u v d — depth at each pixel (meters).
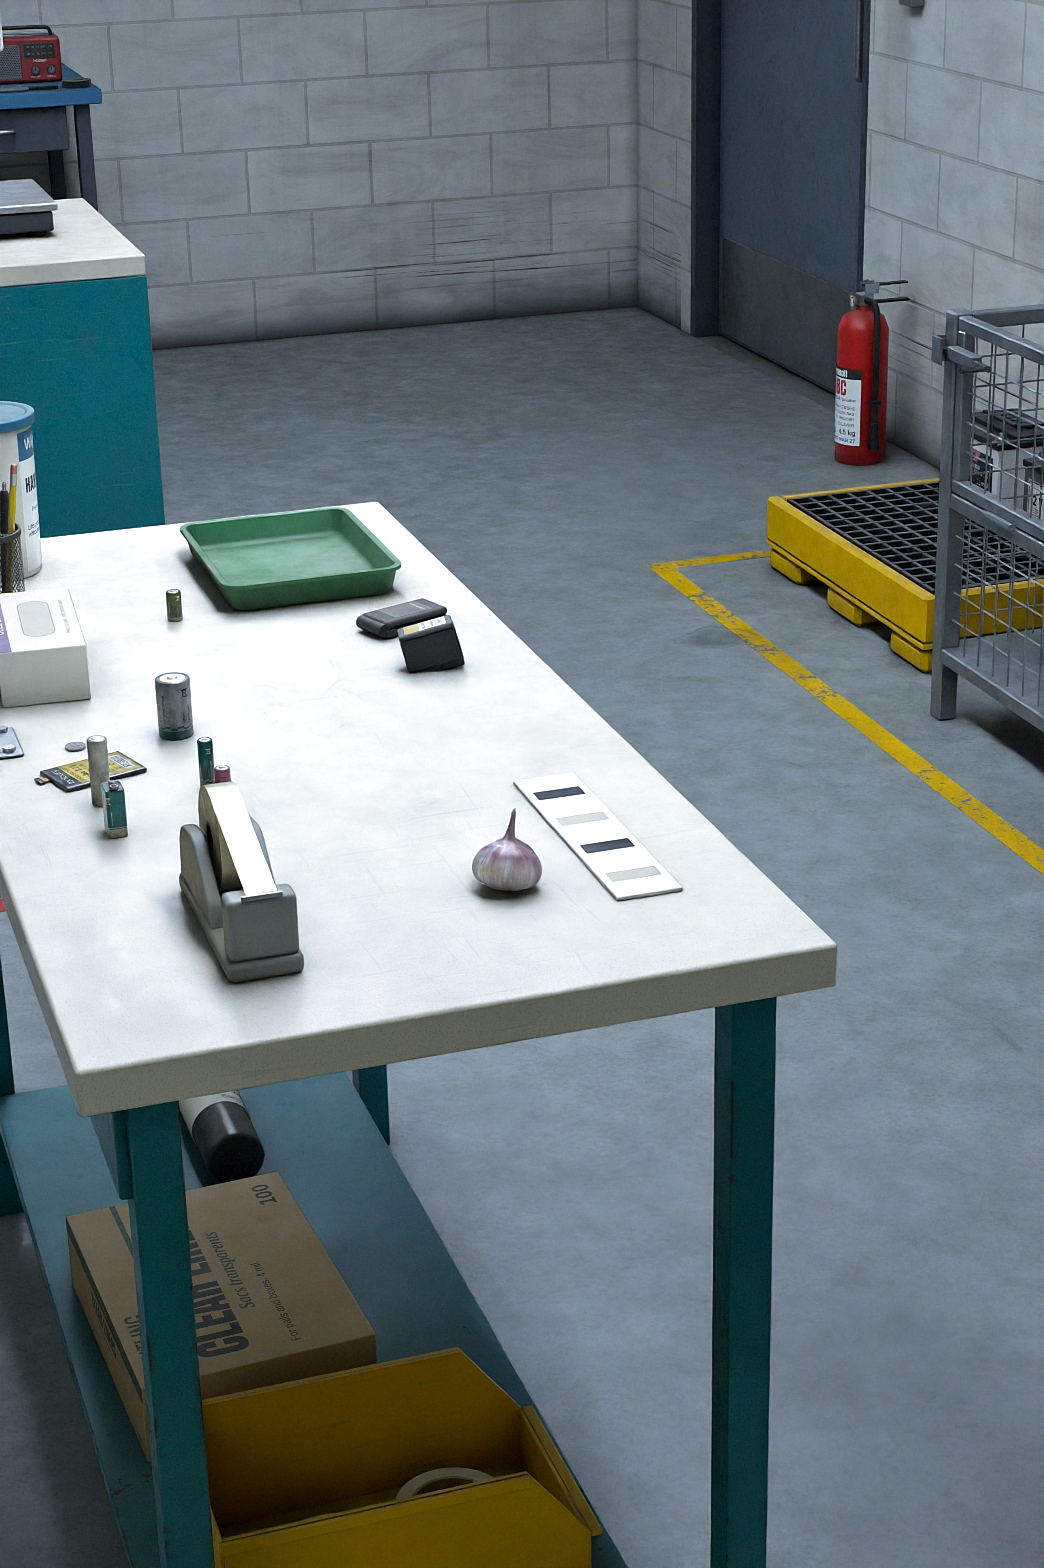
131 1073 1.955
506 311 8.595
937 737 5.011
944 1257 3.325
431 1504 2.373
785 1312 3.218
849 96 7.165
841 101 7.217
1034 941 4.173
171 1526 2.147
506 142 8.394
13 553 2.907
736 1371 2.278
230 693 2.693
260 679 2.731
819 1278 3.286
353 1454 2.587
